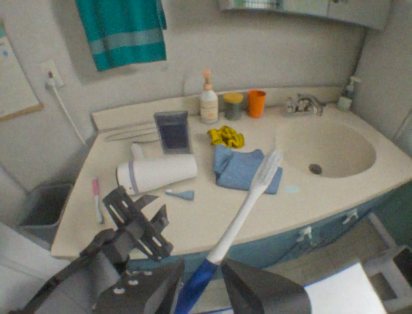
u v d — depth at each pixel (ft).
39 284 1.839
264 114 2.333
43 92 1.792
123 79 1.960
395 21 1.353
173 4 1.511
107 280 0.519
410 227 2.334
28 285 1.662
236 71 2.137
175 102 2.224
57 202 3.073
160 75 2.022
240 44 1.907
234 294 0.281
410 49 1.301
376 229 3.222
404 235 2.451
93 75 1.839
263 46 1.950
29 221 2.431
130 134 2.166
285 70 2.201
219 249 0.362
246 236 1.125
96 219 1.259
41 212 2.789
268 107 2.486
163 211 1.122
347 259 2.897
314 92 2.416
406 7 1.160
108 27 1.307
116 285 0.192
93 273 0.491
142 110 2.213
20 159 2.354
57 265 2.225
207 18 1.662
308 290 1.102
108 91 2.016
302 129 2.281
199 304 2.667
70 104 1.999
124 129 2.273
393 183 1.262
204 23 1.695
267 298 0.166
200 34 1.773
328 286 1.089
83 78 1.830
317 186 1.373
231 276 0.290
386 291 2.180
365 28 1.814
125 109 2.155
